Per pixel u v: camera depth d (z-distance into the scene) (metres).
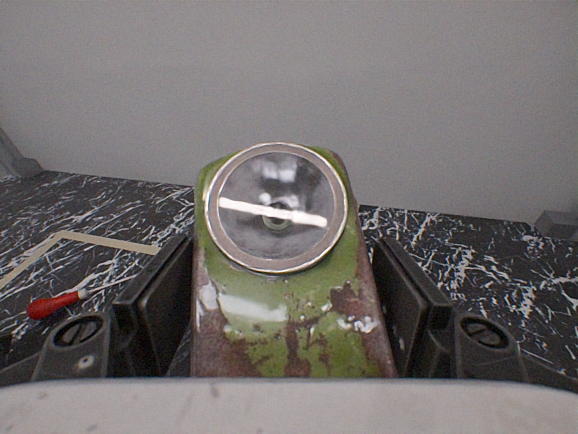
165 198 0.581
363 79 0.395
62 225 0.519
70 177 0.660
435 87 0.382
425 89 0.386
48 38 0.457
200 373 0.081
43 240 0.488
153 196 0.588
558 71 0.341
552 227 0.447
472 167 0.447
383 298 0.092
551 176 0.429
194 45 0.414
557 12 0.307
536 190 0.449
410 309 0.072
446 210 0.513
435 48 0.353
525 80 0.355
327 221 0.097
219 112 0.480
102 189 0.615
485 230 0.480
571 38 0.318
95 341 0.056
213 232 0.092
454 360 0.054
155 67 0.450
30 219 0.536
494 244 0.453
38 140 0.625
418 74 0.376
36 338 0.346
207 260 0.093
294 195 0.110
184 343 0.336
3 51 0.492
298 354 0.082
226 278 0.091
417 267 0.080
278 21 0.370
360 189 0.523
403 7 0.332
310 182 0.106
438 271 0.413
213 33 0.397
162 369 0.076
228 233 0.096
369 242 0.464
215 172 0.106
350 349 0.082
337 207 0.095
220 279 0.091
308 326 0.085
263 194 0.111
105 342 0.056
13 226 0.521
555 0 0.301
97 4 0.405
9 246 0.478
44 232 0.505
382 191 0.516
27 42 0.470
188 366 0.315
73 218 0.535
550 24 0.314
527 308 0.362
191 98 0.473
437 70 0.368
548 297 0.374
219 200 0.099
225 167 0.102
